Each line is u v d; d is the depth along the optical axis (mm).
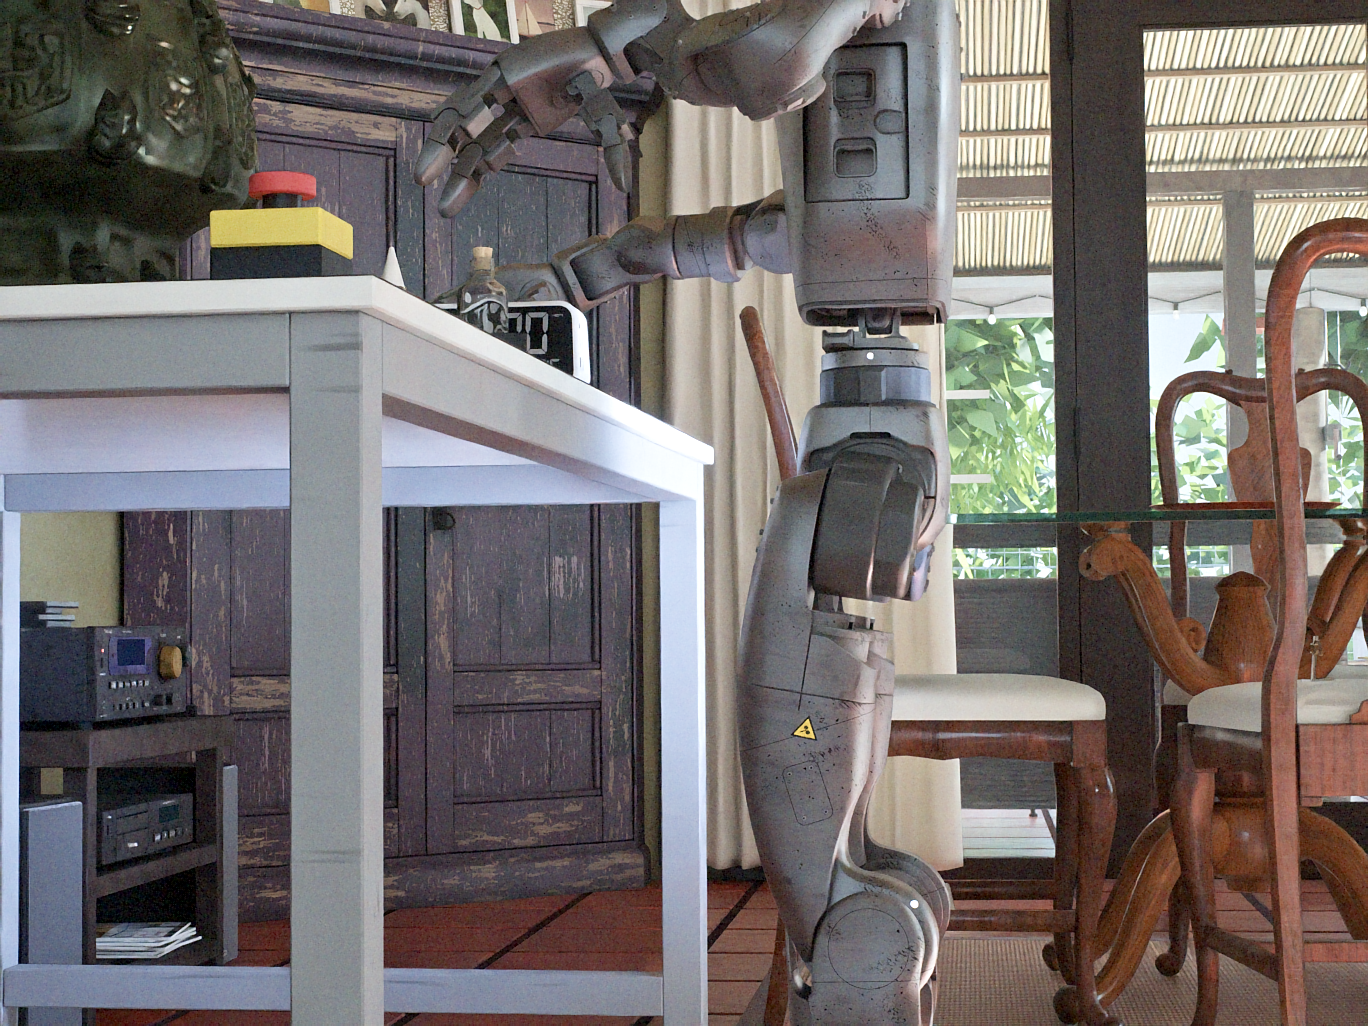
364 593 1388
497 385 1725
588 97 1859
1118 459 5811
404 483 2712
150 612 5051
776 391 3594
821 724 1841
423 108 5443
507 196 5589
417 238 5421
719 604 5738
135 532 5062
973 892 3930
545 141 5643
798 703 1843
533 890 5519
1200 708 3302
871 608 5691
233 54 1826
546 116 1894
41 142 1614
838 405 1946
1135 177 5836
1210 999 3340
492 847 5476
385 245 5386
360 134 5343
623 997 2652
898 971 1829
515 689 5531
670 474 2481
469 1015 3828
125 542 5063
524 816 5531
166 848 4061
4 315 1413
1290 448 2970
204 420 2105
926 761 5680
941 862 5655
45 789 4662
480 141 1902
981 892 3930
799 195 1934
